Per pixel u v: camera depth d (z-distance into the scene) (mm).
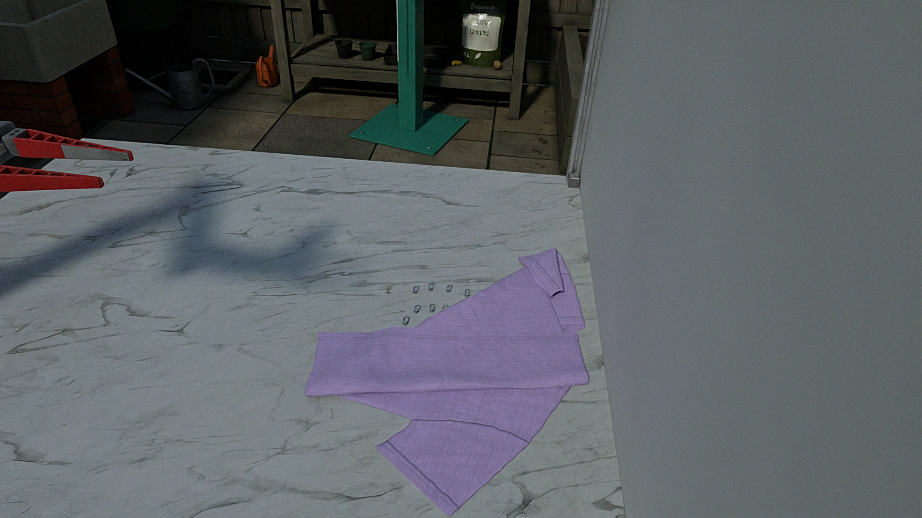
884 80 344
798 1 454
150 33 3573
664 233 752
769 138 484
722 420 529
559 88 3610
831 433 366
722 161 580
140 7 3439
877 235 339
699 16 687
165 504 809
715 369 554
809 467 387
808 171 419
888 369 320
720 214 573
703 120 644
